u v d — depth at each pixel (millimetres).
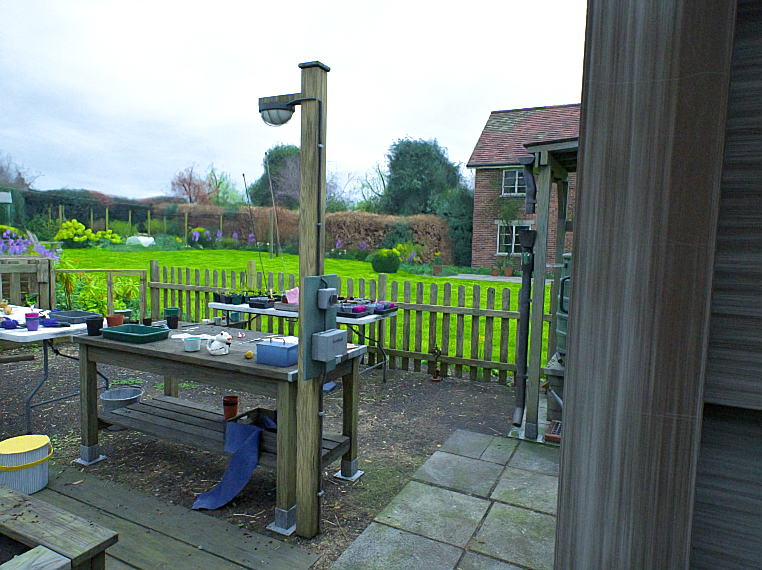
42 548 1331
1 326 3680
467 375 5500
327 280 2410
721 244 126
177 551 2344
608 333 123
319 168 2312
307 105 2295
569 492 130
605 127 120
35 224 25536
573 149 3843
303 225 2350
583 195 123
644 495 122
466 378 5374
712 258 113
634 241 119
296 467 2642
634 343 121
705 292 114
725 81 110
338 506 2764
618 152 119
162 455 3355
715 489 135
